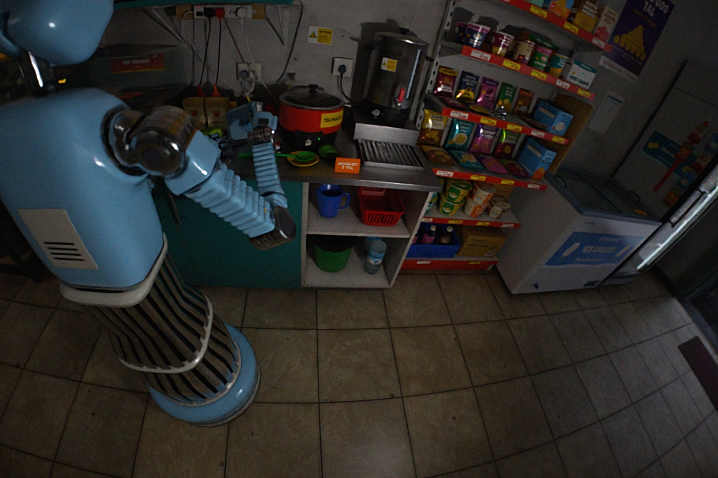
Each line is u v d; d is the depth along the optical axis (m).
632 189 1.620
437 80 1.221
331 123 1.053
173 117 0.356
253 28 1.017
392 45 0.937
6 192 0.261
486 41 0.996
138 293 0.452
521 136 1.496
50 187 0.277
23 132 0.228
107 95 0.321
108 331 0.526
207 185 0.425
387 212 1.227
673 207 1.310
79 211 0.314
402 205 1.282
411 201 1.297
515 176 1.408
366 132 1.187
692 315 1.868
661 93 1.277
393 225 1.313
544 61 0.955
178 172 0.392
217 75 1.042
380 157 1.135
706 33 0.915
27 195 0.274
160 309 0.545
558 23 0.840
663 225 1.382
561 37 1.056
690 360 1.452
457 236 1.823
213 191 0.442
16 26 0.171
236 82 1.188
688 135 1.158
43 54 0.224
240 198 0.494
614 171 1.788
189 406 0.821
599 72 1.215
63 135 0.254
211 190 0.441
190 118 0.389
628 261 1.667
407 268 1.811
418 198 1.213
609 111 1.402
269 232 0.589
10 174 0.248
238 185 0.494
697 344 1.584
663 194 1.375
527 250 1.607
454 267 1.862
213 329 0.806
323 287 1.594
